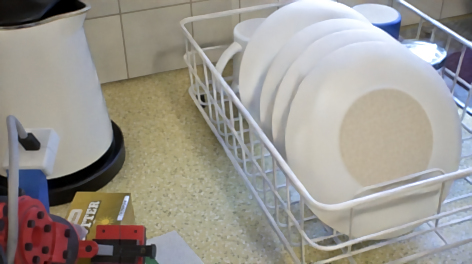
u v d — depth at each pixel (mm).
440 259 618
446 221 664
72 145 682
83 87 671
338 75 582
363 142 580
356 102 579
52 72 636
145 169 752
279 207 656
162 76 946
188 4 908
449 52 992
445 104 615
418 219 611
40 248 416
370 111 583
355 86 582
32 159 467
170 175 741
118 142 768
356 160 578
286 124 580
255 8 848
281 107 600
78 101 670
